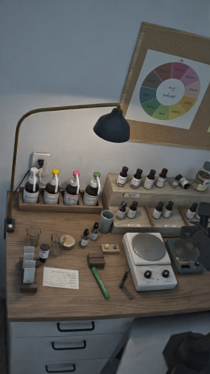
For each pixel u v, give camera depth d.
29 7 1.065
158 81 1.326
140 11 1.142
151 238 1.419
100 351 1.447
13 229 1.342
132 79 1.302
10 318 1.083
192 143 1.560
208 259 1.009
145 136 1.488
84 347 1.313
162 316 1.320
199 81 1.355
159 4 1.135
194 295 1.324
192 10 1.166
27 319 1.104
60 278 1.248
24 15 1.079
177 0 1.134
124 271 1.343
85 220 1.506
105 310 1.190
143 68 1.278
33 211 1.470
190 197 1.601
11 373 1.475
